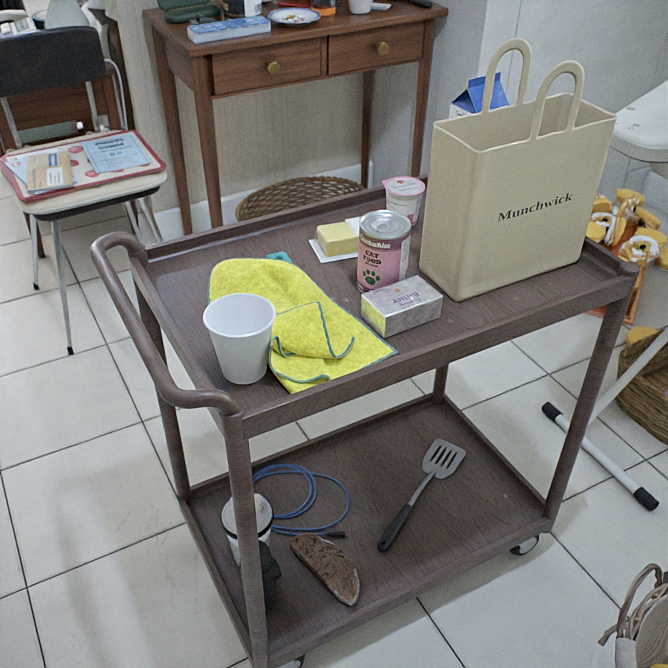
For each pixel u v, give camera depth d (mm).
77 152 2006
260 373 928
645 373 2000
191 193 2514
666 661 1320
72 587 1507
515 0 2016
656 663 1312
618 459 1783
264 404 870
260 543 1244
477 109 1139
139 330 906
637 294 2304
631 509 1666
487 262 1047
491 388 1979
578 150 1002
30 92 1983
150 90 2240
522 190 994
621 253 2237
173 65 2071
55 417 1888
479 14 2018
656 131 1137
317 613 1329
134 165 1940
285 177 2662
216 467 1759
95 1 2291
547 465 1768
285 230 1225
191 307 1056
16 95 2140
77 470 1751
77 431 1850
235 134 2465
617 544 1593
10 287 2340
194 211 2543
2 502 1676
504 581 1521
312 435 1842
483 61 2084
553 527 1627
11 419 1882
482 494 1542
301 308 976
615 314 1132
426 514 1501
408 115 2486
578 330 2177
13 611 1465
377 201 1303
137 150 2009
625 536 1609
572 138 982
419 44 2140
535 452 1800
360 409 1915
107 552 1573
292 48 1956
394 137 2610
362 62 2083
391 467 1599
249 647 1256
